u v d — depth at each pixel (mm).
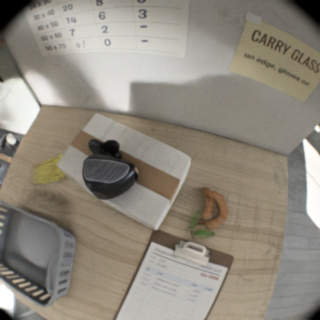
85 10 278
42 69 471
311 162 1981
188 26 295
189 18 277
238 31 272
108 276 429
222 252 456
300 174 1911
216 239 473
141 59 403
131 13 285
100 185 318
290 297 1338
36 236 454
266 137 536
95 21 308
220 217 471
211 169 552
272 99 398
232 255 455
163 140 587
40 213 486
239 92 419
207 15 261
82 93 565
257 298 397
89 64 441
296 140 493
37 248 440
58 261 340
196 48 342
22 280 392
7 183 518
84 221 485
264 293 402
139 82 478
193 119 567
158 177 398
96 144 356
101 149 365
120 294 410
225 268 437
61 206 499
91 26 321
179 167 408
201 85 437
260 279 421
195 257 444
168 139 588
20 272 400
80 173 401
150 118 618
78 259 442
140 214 368
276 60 296
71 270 424
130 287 417
